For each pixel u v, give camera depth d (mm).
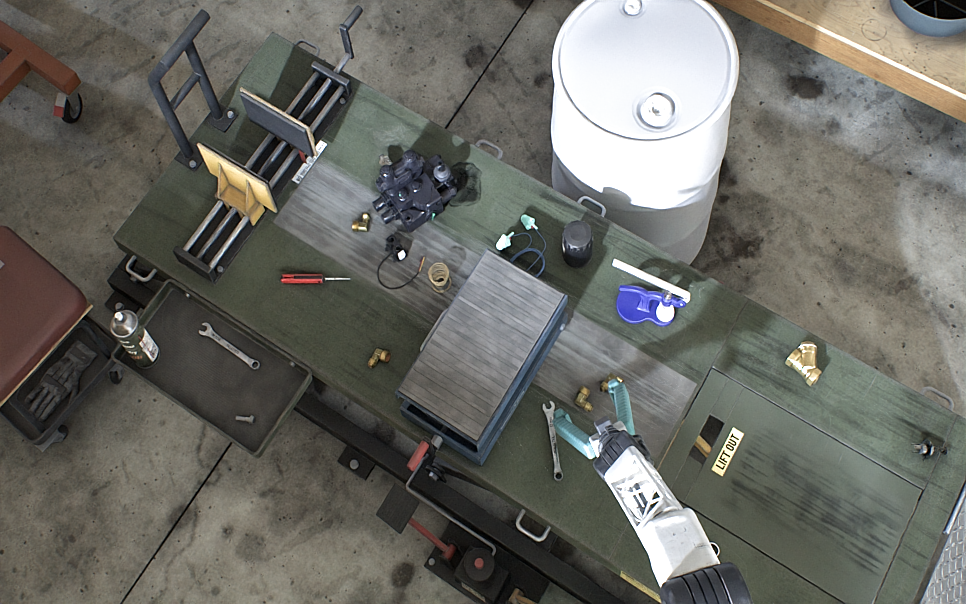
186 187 3026
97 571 3193
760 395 2715
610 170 2918
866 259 3454
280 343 2830
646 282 2846
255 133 3083
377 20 3909
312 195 2995
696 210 3145
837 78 3718
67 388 3306
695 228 3228
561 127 2979
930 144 3602
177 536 3221
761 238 3501
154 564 3192
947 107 3488
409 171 2878
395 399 2755
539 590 3090
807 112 3673
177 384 2853
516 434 2704
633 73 2877
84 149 3759
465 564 2980
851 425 2671
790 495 2612
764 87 3720
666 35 2918
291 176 3017
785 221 3520
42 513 3269
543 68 3795
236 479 3279
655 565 1856
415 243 2923
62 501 3280
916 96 3527
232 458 3305
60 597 3169
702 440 3091
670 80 2863
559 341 2793
